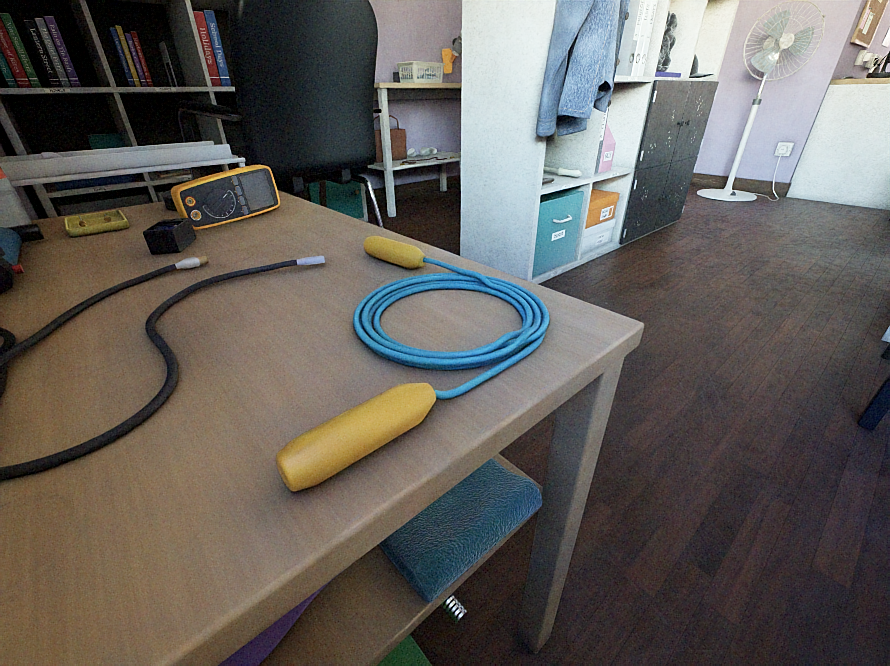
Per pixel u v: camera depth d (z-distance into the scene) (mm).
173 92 1793
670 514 739
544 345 286
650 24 1550
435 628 587
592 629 582
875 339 1242
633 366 1141
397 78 2669
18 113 1668
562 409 352
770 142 2875
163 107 1967
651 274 1716
